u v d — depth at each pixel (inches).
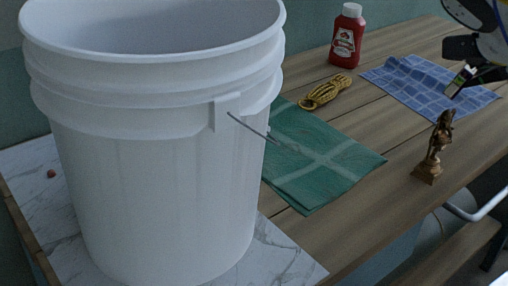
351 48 47.37
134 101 17.44
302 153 35.79
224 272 26.02
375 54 52.43
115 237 22.56
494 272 70.53
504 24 24.08
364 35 56.98
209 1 26.38
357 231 29.50
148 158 19.17
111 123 18.17
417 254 54.74
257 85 20.13
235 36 26.59
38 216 28.62
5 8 29.94
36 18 21.08
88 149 19.44
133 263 23.48
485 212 35.70
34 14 20.86
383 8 58.37
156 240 22.26
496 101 45.15
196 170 20.22
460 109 43.14
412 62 51.12
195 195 21.09
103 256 24.26
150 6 26.68
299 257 27.30
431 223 56.74
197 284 25.14
